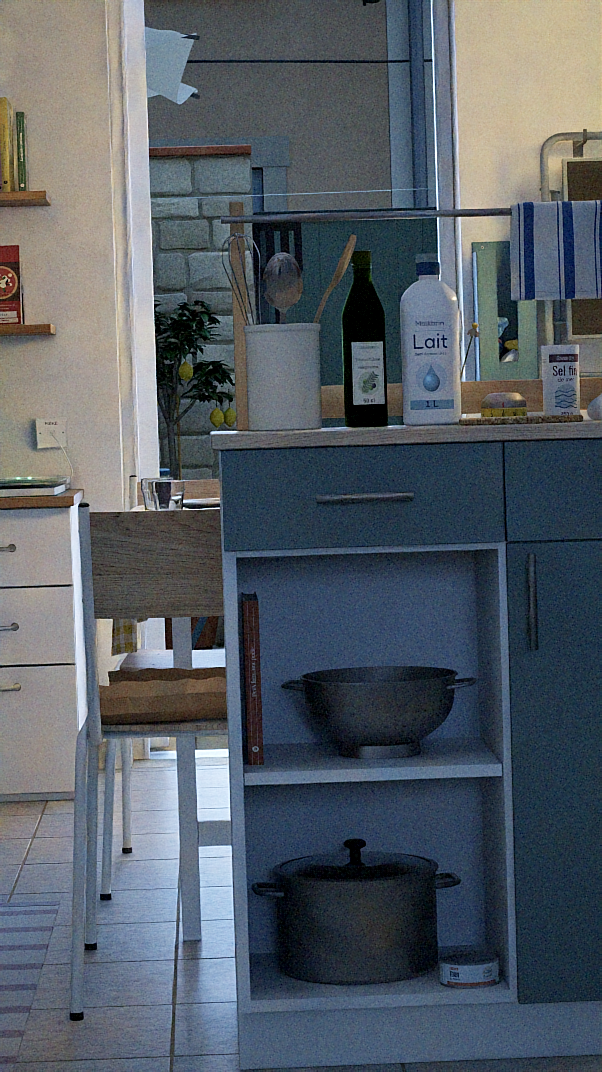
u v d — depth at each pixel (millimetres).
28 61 6783
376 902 3767
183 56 8282
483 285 6755
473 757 3778
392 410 3976
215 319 9990
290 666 3994
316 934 3783
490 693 3840
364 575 3991
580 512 3659
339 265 3820
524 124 6842
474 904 4025
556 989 3693
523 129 6843
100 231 6814
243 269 3814
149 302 7097
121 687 4176
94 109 6797
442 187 7014
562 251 3914
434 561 3994
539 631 3665
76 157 6801
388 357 10322
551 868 3684
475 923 4026
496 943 3869
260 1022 3729
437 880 4021
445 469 3648
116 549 4033
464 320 6863
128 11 7049
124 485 7023
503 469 3671
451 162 7012
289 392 3799
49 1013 4118
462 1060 3744
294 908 3809
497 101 6836
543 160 6733
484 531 3655
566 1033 3747
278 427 3802
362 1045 3737
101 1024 4034
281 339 3794
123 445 7017
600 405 3863
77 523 6625
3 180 6583
